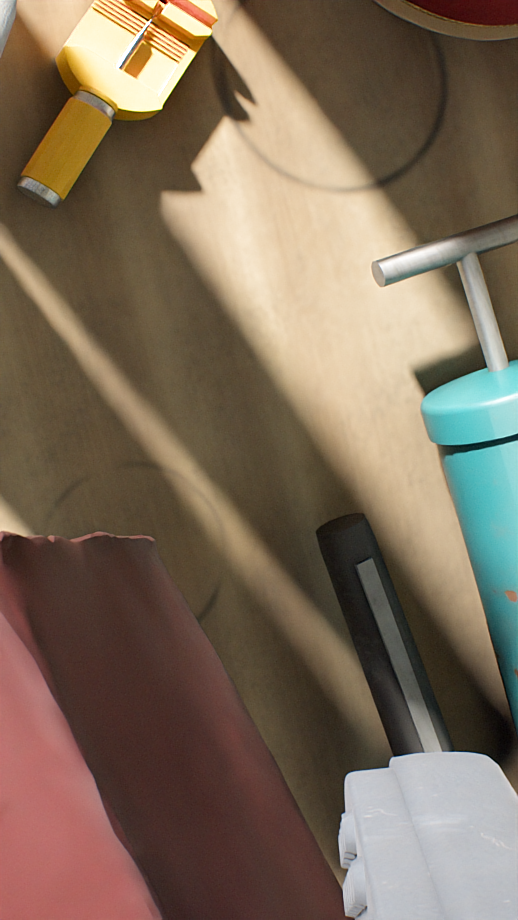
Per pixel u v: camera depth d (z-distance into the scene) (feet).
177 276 1.343
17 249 1.283
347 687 1.468
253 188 1.358
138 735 0.248
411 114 1.408
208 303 1.358
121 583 0.302
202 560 1.391
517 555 1.339
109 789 0.213
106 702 0.237
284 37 1.348
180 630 0.341
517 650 1.388
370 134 1.395
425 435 1.462
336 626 1.454
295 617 1.436
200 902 0.231
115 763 0.225
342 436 1.428
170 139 1.321
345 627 1.458
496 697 1.538
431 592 1.489
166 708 0.282
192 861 0.240
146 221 1.324
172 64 1.268
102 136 1.237
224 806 0.287
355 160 1.393
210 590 1.398
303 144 1.371
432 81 1.412
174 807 0.247
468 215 1.447
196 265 1.348
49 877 0.206
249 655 1.423
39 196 1.216
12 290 1.287
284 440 1.405
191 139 1.329
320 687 1.457
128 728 0.243
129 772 0.229
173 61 1.268
